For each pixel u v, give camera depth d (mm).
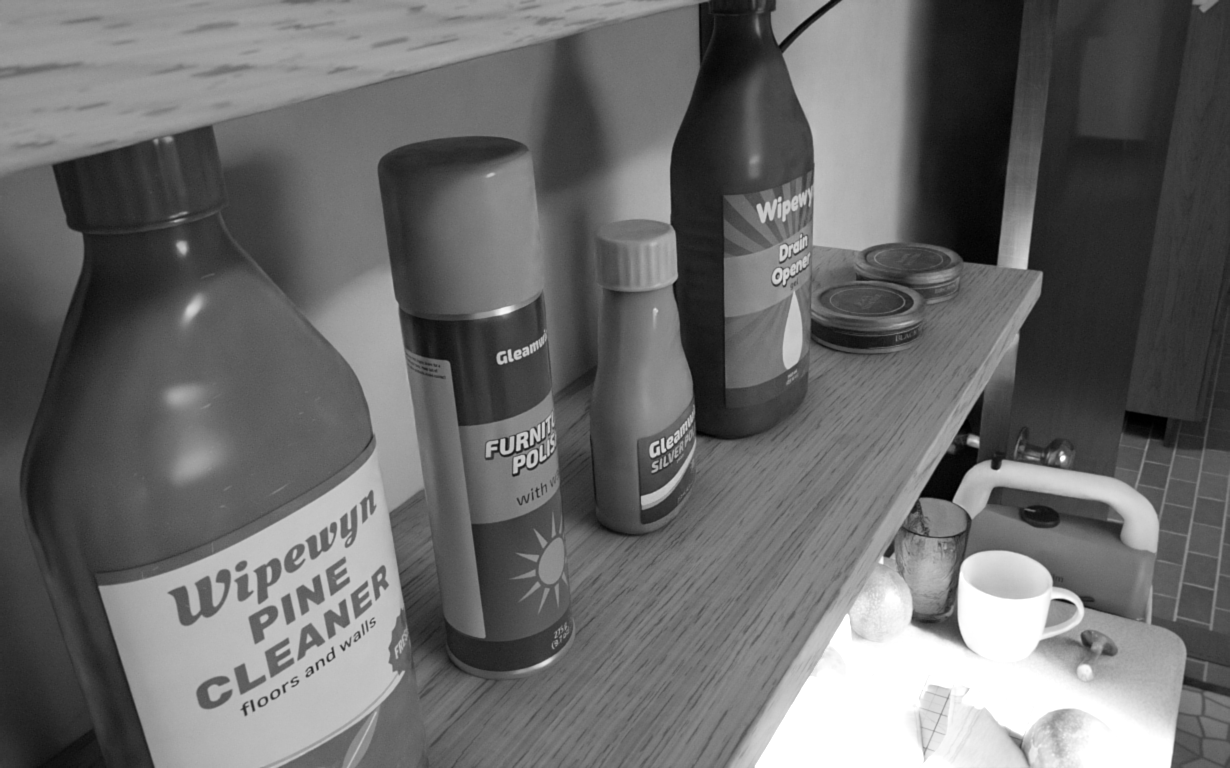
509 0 202
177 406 269
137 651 277
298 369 296
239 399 281
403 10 178
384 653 341
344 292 513
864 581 518
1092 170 1394
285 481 291
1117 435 2057
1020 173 1185
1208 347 3065
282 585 298
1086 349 1615
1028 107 1154
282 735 311
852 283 778
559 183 659
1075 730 898
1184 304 3052
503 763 399
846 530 529
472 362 382
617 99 701
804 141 583
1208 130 2852
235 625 289
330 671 320
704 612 476
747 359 597
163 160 256
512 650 436
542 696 431
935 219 1502
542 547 425
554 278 672
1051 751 899
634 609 480
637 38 710
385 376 549
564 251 677
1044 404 1446
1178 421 3380
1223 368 3712
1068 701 1044
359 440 317
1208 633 2445
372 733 342
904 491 562
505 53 590
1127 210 1658
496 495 406
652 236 491
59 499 263
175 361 268
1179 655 1097
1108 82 1365
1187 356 3103
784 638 456
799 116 582
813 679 1034
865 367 704
